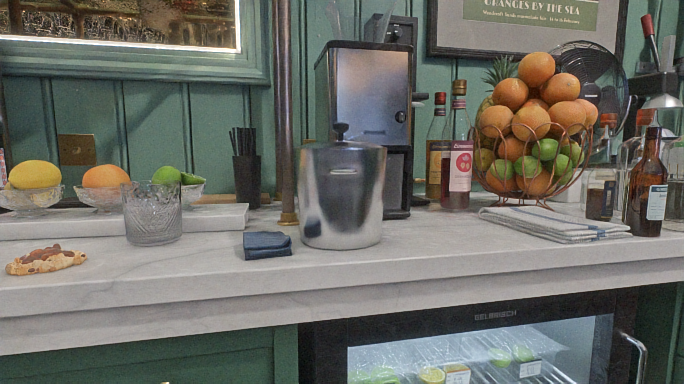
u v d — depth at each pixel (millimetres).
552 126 753
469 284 526
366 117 700
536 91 823
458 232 634
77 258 451
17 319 396
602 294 614
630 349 647
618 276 590
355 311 489
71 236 593
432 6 1121
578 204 962
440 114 970
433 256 494
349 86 685
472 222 722
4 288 380
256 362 492
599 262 561
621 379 651
